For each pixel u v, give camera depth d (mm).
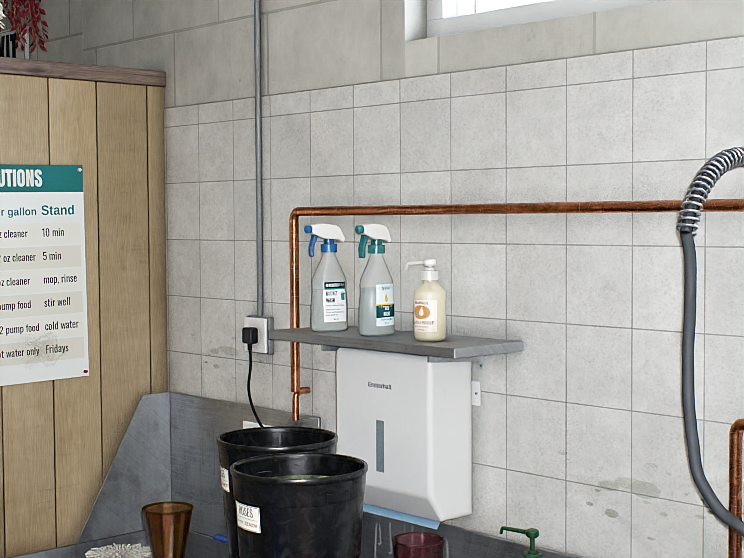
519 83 2422
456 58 2550
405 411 2510
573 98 2327
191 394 3286
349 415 2636
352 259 2798
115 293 3252
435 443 2472
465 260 2544
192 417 3272
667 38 2179
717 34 2106
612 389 2286
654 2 2272
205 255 3216
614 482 2290
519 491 2460
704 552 2155
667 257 2188
